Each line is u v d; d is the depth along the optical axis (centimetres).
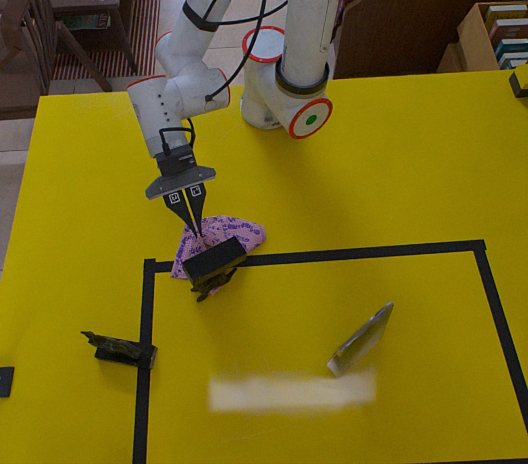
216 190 109.5
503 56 164.6
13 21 134.9
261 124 115.8
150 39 238.8
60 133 118.3
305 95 91.8
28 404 88.9
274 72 98.5
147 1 252.0
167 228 105.3
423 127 116.3
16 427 87.1
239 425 86.4
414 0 183.8
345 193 108.3
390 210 106.0
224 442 85.1
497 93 120.7
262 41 101.6
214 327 94.8
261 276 99.5
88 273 100.8
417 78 123.7
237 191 109.3
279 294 97.6
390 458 83.3
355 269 99.7
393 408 87.1
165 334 94.4
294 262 100.8
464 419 85.9
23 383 90.7
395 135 115.4
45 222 106.8
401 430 85.3
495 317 94.3
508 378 89.0
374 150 113.6
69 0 191.5
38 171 113.2
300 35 80.9
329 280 98.8
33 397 89.5
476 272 98.8
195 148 115.2
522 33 170.6
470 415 86.2
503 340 92.2
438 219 104.7
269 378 90.0
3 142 211.9
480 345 91.9
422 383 88.9
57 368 91.8
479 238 102.3
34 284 100.0
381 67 216.0
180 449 84.8
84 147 116.1
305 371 90.5
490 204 106.0
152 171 112.4
